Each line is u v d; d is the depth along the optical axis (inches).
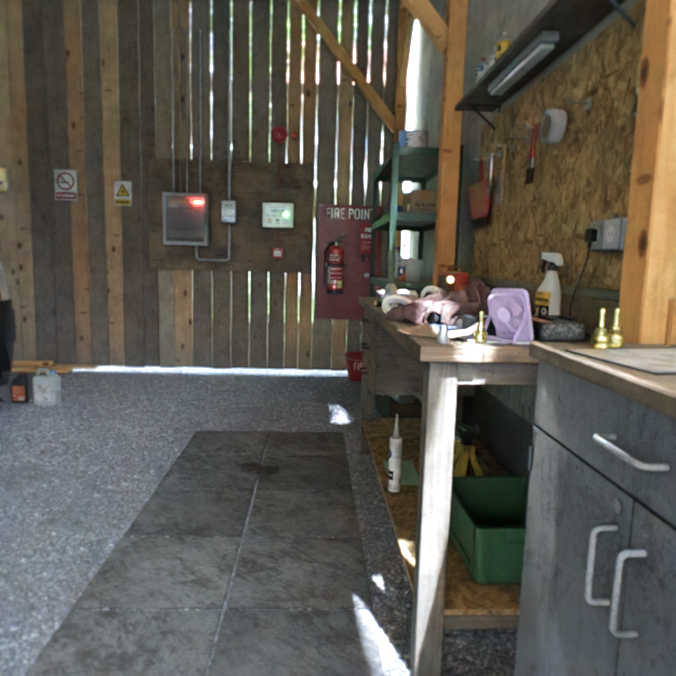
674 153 46.59
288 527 92.50
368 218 210.14
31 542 85.80
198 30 199.31
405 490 89.26
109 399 173.23
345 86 204.10
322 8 200.14
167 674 59.08
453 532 72.41
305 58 202.15
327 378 212.51
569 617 39.51
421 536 57.34
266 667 60.51
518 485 78.03
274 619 68.66
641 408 31.40
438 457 56.26
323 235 210.26
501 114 107.96
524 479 77.39
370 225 208.95
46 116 200.86
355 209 209.48
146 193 206.02
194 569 79.23
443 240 128.94
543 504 44.33
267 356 216.21
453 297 75.06
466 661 62.39
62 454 124.01
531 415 92.65
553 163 83.81
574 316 75.67
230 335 214.41
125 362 214.02
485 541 62.59
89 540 86.98
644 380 31.07
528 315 56.41
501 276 106.15
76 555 82.23
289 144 205.92
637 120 49.55
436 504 56.92
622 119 65.04
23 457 121.46
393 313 75.59
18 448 127.08
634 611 31.65
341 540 88.65
